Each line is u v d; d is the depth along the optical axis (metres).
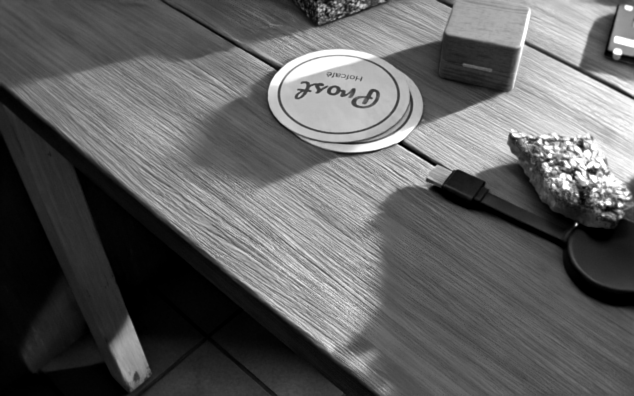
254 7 0.614
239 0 0.621
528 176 0.478
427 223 0.464
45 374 1.233
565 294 0.428
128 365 1.160
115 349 1.111
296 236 0.459
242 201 0.478
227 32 0.593
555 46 0.577
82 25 0.603
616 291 0.415
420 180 0.487
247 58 0.571
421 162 0.498
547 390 0.389
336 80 0.548
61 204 0.872
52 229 0.899
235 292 0.450
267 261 0.447
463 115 0.527
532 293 0.429
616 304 0.423
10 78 0.562
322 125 0.517
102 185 0.516
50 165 0.828
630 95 0.541
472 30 0.526
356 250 0.451
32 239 1.074
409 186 0.484
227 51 0.577
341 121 0.519
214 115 0.530
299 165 0.497
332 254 0.450
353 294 0.431
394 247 0.452
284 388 1.215
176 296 1.333
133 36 0.592
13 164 0.976
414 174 0.491
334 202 0.476
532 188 0.481
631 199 0.474
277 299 0.429
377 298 0.429
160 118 0.529
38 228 1.072
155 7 0.617
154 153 0.506
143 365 1.193
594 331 0.412
